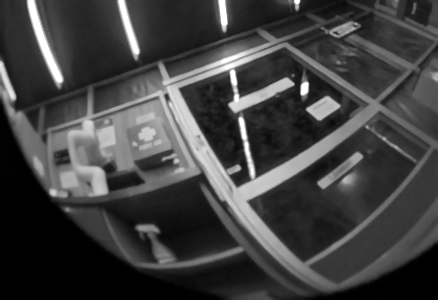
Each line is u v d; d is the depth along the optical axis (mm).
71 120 1459
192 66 2229
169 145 1182
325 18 3018
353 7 3307
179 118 1621
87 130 814
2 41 1036
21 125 656
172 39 2332
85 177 624
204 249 689
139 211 555
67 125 1267
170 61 2259
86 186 852
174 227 709
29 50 1383
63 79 1745
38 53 1488
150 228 505
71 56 1723
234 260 474
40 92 1499
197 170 644
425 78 1242
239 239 452
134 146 1136
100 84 1877
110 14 1948
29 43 1381
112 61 2010
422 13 2319
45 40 1551
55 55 1651
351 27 2422
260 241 731
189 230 783
